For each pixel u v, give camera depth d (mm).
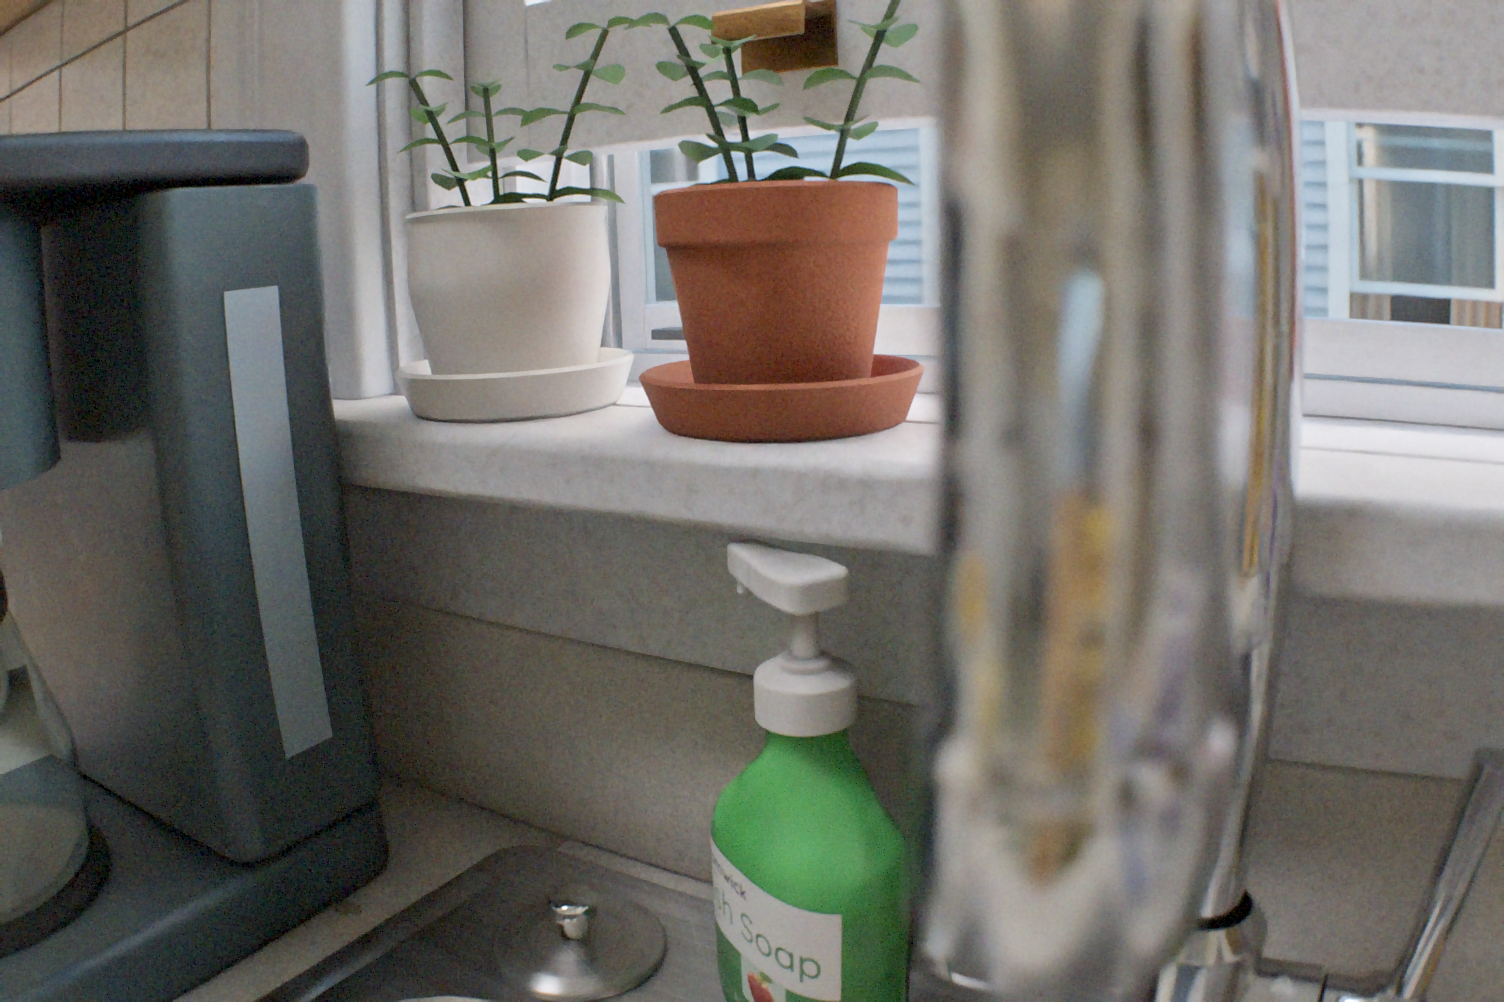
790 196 329
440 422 415
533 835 483
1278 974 255
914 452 321
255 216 369
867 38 404
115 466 367
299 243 388
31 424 322
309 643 405
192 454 354
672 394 351
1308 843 306
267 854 387
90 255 353
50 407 343
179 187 356
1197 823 72
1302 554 252
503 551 468
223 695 370
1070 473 67
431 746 516
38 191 293
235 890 372
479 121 512
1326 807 302
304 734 403
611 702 447
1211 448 67
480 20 500
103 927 332
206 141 345
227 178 359
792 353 348
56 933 323
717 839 340
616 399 439
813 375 352
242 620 376
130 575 376
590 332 429
